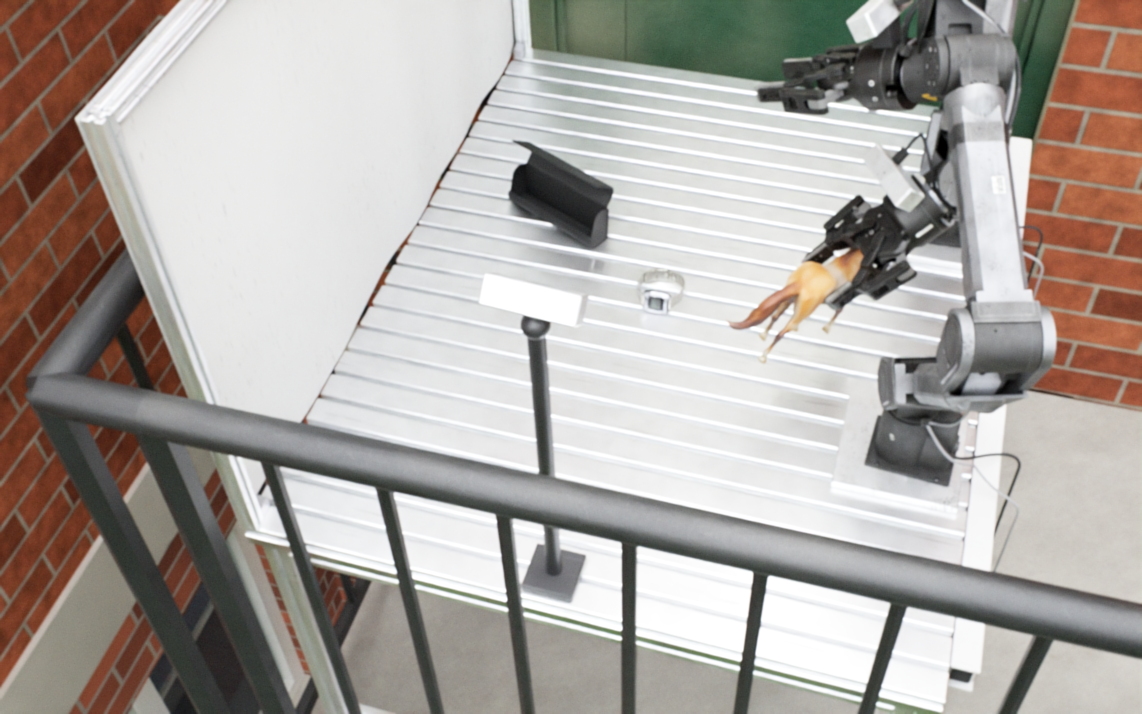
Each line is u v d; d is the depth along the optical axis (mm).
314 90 1448
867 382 1597
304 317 1538
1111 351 2382
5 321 2188
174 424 1141
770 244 1782
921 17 1261
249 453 1130
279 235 1434
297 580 1560
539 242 1800
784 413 1574
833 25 2153
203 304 1303
